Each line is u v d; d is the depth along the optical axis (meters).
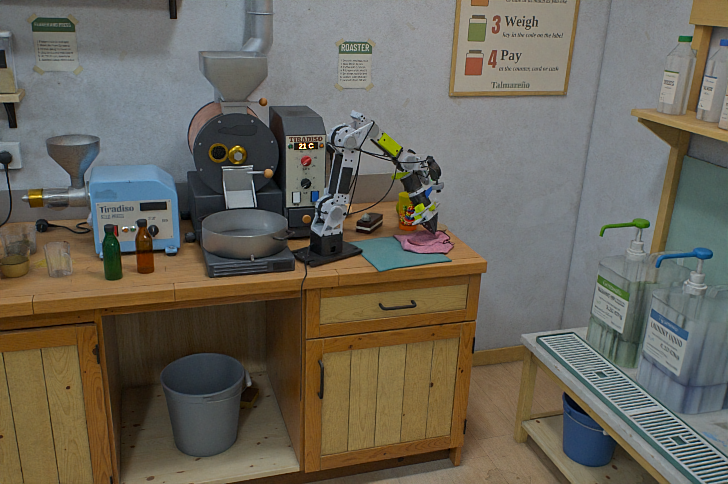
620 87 2.828
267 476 2.423
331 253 2.224
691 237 2.486
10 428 2.014
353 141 2.131
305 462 2.363
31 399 2.002
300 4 2.487
